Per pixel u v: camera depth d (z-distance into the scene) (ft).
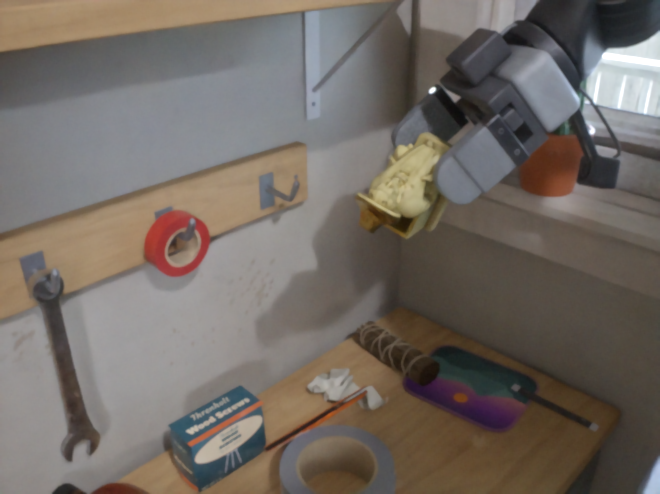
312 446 2.125
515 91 1.364
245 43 2.071
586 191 2.396
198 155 2.079
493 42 1.413
